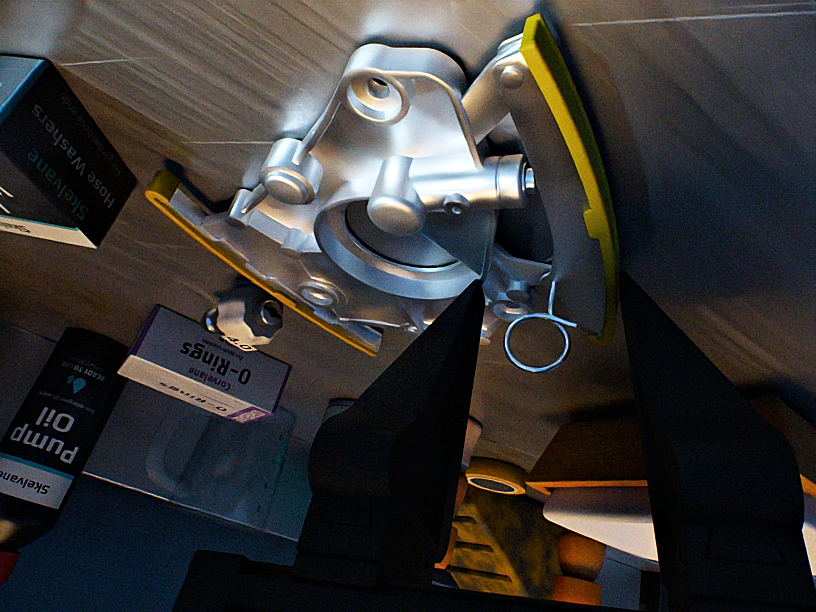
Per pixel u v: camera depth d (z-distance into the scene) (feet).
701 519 0.320
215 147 0.534
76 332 1.183
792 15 0.303
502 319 0.634
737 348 0.611
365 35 0.384
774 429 0.328
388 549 0.376
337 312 0.721
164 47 0.439
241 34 0.409
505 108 0.374
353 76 0.378
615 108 0.384
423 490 0.499
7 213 0.560
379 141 0.452
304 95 0.447
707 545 0.314
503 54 0.341
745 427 0.339
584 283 0.514
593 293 0.525
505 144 0.439
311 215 0.572
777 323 0.552
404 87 0.377
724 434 0.332
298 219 0.584
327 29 0.387
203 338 0.967
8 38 0.473
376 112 0.412
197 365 0.950
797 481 0.301
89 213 0.560
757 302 0.531
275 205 0.571
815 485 0.579
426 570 0.450
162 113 0.509
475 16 0.352
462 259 0.545
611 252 0.457
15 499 1.032
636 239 0.497
